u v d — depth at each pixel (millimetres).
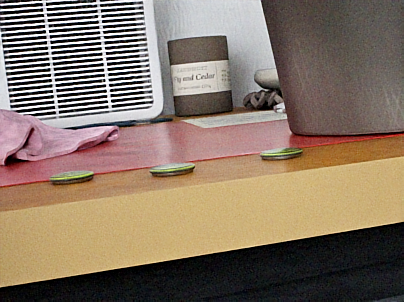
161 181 382
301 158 422
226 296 510
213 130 701
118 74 1048
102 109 1019
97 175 437
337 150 444
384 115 498
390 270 550
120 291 543
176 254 357
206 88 1024
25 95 1012
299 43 515
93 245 345
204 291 519
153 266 611
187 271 583
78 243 343
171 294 520
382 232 645
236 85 1222
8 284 336
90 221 344
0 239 333
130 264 351
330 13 491
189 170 405
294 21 511
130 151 565
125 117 1027
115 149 597
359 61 493
